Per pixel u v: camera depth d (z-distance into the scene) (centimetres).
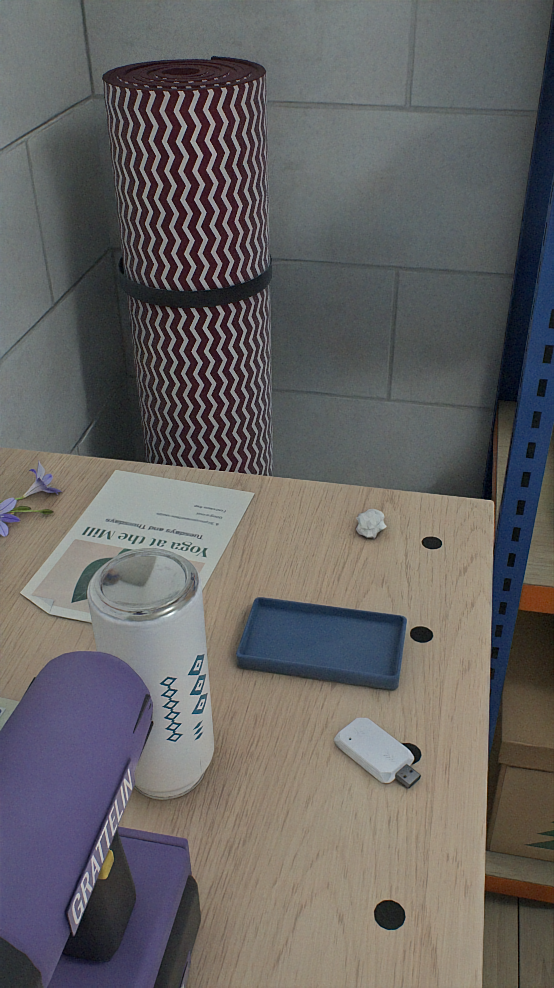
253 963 51.7
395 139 125.5
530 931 145.6
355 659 70.4
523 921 147.0
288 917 53.9
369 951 52.2
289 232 136.1
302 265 138.7
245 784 61.6
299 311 143.2
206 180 105.1
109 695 39.4
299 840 58.1
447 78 119.8
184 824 59.1
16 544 83.0
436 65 119.2
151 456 131.5
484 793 60.9
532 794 136.0
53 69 117.8
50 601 76.3
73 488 90.2
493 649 115.0
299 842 57.9
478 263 133.0
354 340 144.1
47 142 118.4
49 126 118.5
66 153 124.3
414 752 63.6
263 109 106.9
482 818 59.3
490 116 121.4
